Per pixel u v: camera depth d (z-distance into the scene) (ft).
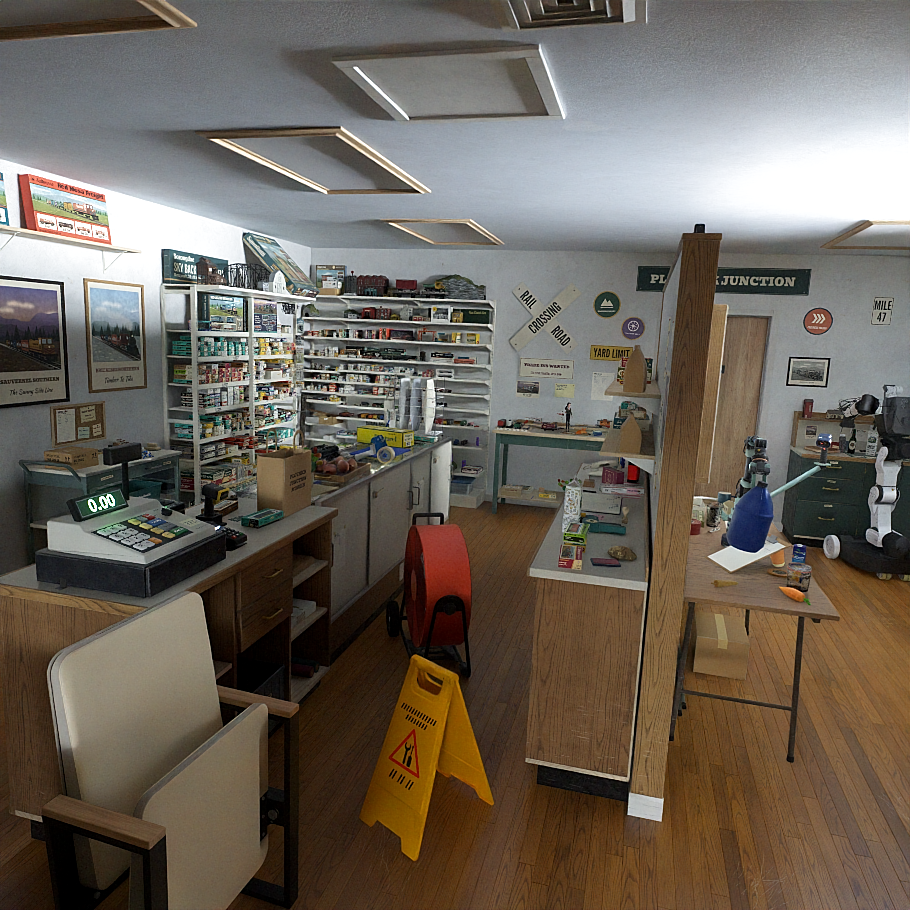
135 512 7.823
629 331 22.484
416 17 6.341
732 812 8.713
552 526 10.580
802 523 20.390
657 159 10.863
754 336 21.897
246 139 10.718
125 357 16.393
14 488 13.770
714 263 7.378
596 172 11.876
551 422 23.608
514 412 23.883
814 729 10.706
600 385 22.995
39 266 13.895
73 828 5.097
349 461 12.952
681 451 7.760
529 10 6.053
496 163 11.562
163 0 6.207
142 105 9.289
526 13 6.006
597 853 7.915
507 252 23.114
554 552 9.295
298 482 10.469
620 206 14.762
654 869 7.712
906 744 10.405
